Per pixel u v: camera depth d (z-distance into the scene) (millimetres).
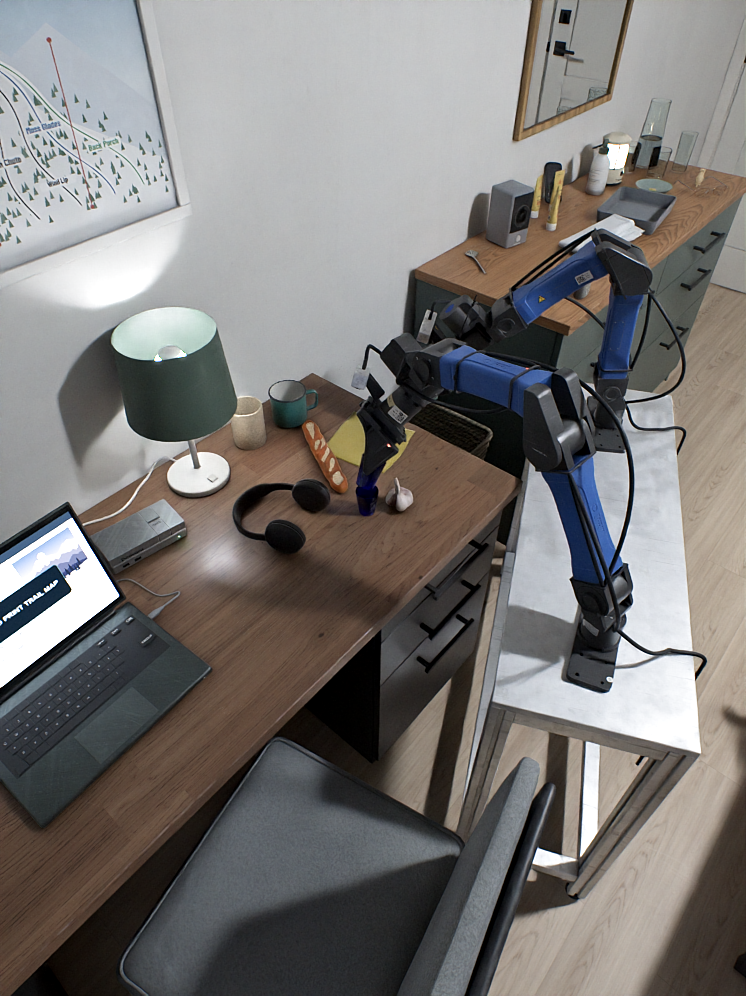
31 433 1224
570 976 1416
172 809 949
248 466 1481
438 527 1345
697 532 2342
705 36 2737
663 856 1586
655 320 2314
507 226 1933
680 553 1254
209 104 1191
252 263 1440
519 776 831
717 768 1738
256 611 1197
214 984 1026
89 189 1084
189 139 1192
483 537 1512
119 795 963
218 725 1040
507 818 794
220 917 1091
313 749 1778
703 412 2846
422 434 1561
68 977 1418
